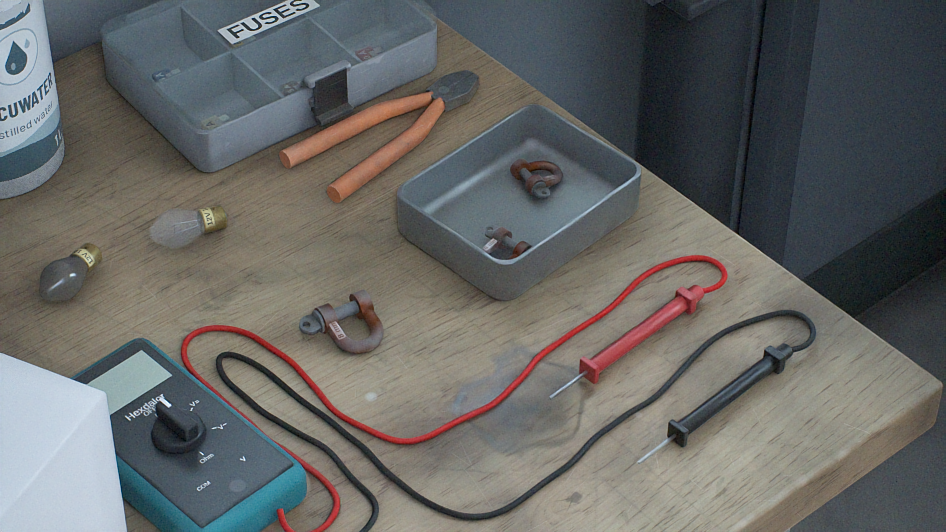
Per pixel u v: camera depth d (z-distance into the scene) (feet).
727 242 4.568
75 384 3.620
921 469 7.850
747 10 5.500
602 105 6.545
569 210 4.621
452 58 5.009
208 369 4.286
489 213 4.611
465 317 4.399
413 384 4.263
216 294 4.439
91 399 3.596
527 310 4.415
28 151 4.586
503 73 4.971
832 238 7.969
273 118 4.718
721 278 4.453
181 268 4.494
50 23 4.930
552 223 4.590
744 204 7.301
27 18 4.406
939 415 8.042
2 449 3.515
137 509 4.000
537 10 6.088
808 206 7.721
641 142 5.834
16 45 4.410
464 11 5.879
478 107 4.882
